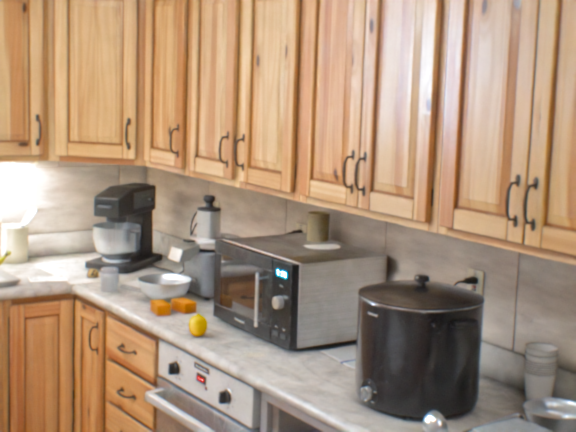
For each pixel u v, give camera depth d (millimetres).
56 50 4376
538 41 2519
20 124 4364
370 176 3093
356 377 2884
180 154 4078
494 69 2647
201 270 4027
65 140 4422
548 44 2493
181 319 3739
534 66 2537
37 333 4217
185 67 4030
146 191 4649
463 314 2738
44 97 4425
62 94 4397
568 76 2449
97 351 4105
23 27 4319
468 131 2737
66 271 4493
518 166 2594
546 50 2499
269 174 3552
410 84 2920
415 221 2964
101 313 4069
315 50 3299
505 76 2617
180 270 4587
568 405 2757
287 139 3448
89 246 4940
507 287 3091
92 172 4911
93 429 4204
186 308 3810
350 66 3157
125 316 3833
